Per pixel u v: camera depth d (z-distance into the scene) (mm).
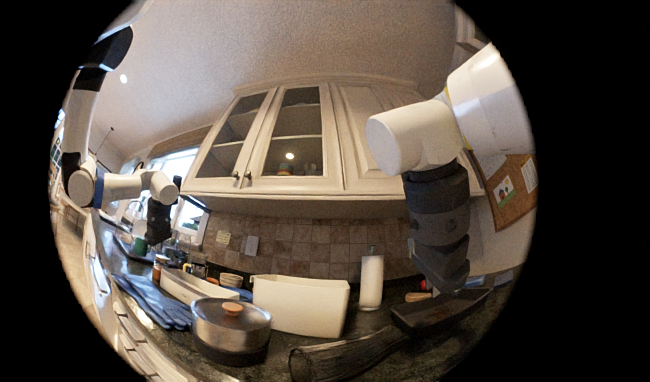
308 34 682
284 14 540
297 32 674
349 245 692
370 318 307
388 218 714
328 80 956
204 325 123
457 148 82
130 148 1925
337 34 648
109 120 1081
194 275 426
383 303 404
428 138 89
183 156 1396
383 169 140
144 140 1741
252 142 711
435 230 98
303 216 782
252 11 500
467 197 75
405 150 96
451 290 71
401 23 388
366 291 444
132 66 551
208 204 811
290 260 707
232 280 559
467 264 72
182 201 1156
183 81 979
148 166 1607
